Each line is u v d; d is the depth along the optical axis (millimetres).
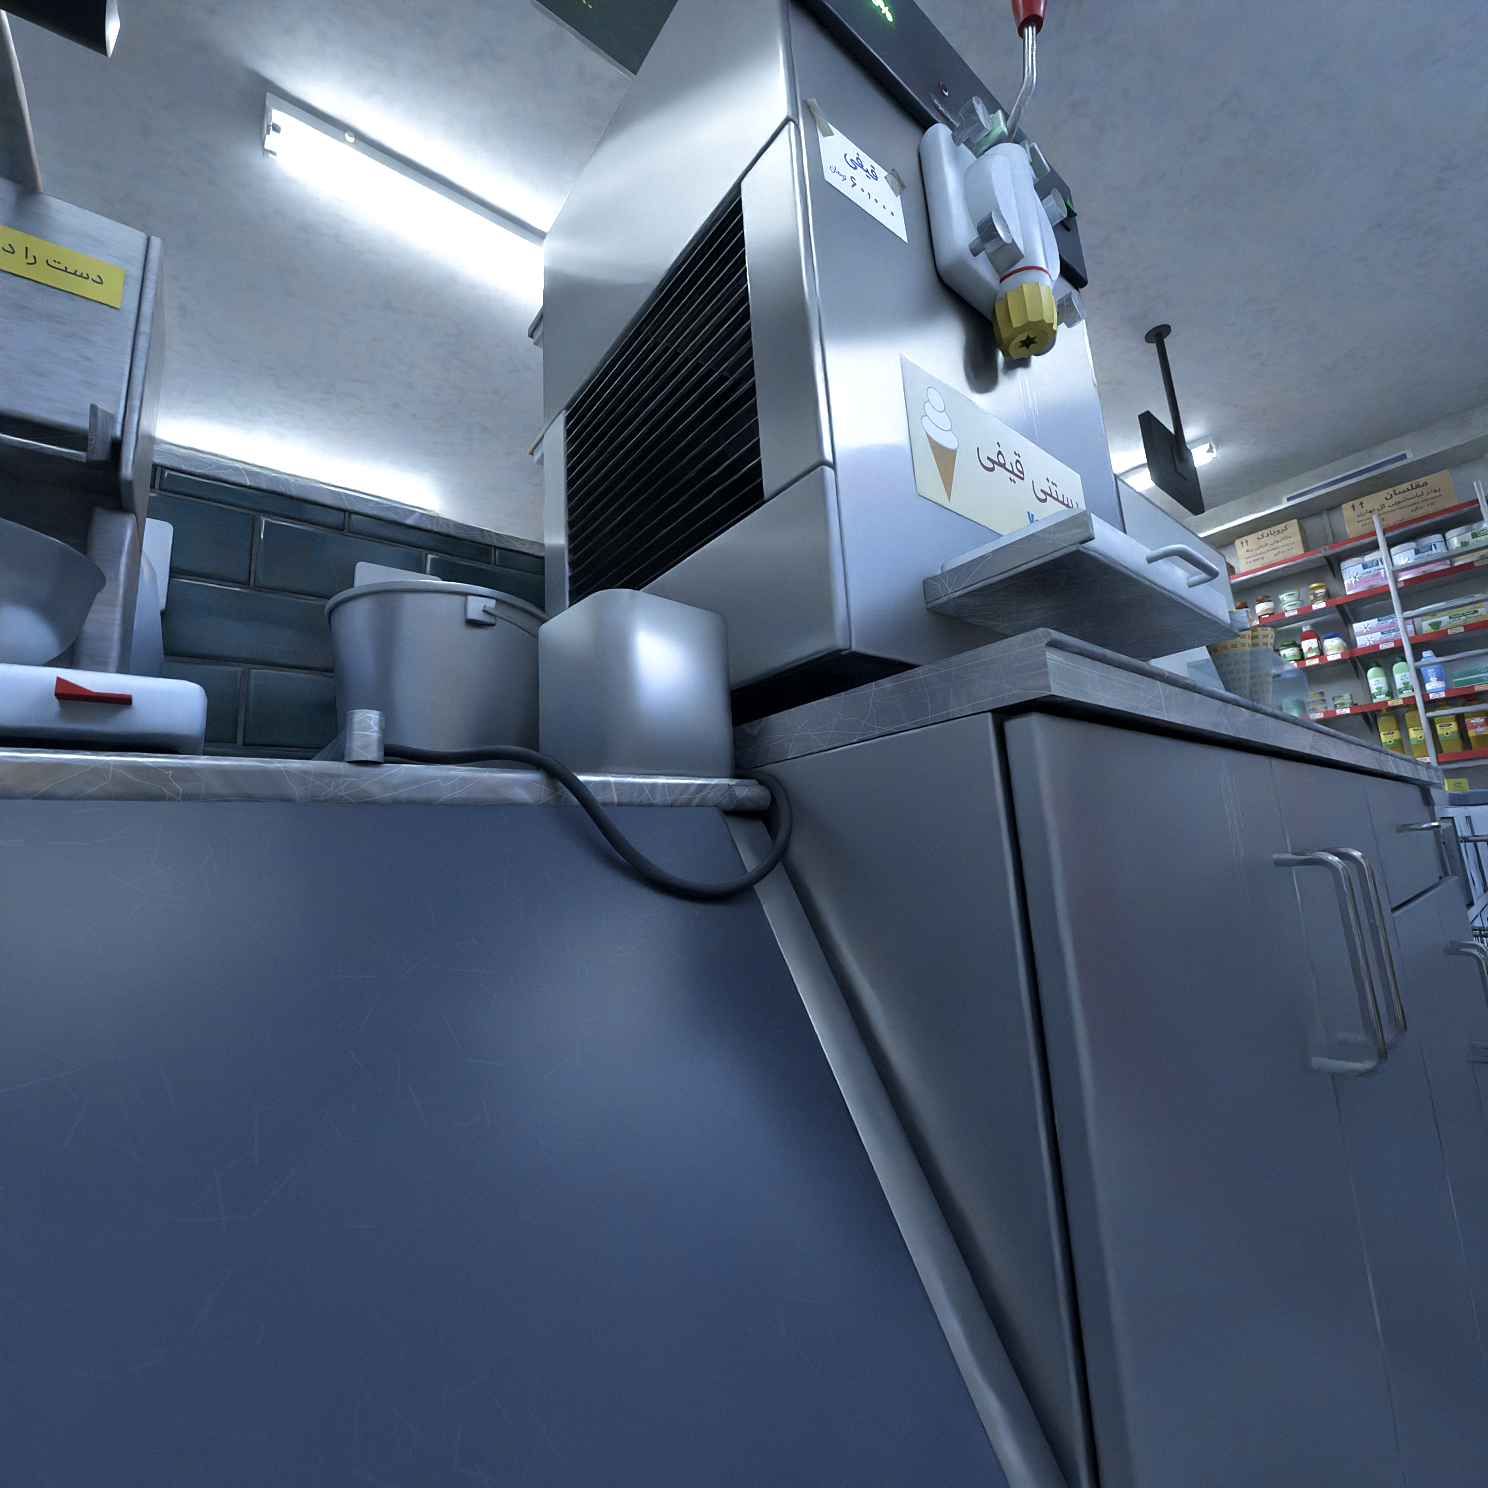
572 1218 225
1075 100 1934
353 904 254
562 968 282
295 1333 175
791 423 466
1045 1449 260
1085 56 1823
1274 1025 426
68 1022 191
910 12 634
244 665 628
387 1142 212
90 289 337
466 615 491
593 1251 222
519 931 282
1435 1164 660
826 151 512
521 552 825
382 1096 219
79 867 216
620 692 383
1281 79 1902
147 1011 202
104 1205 172
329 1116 209
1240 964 406
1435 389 3326
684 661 415
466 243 2176
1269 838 490
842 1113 307
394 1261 195
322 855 260
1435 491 3404
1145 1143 293
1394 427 3629
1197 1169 321
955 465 548
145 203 2037
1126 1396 253
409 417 3074
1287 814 532
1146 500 2553
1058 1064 282
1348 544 3604
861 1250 270
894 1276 270
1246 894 435
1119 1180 274
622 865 334
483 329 2615
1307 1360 367
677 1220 242
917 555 490
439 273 2359
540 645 441
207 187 2007
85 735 264
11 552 256
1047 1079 289
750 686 493
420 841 285
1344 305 2756
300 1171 197
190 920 223
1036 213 607
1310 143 2088
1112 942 306
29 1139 172
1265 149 2101
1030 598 475
